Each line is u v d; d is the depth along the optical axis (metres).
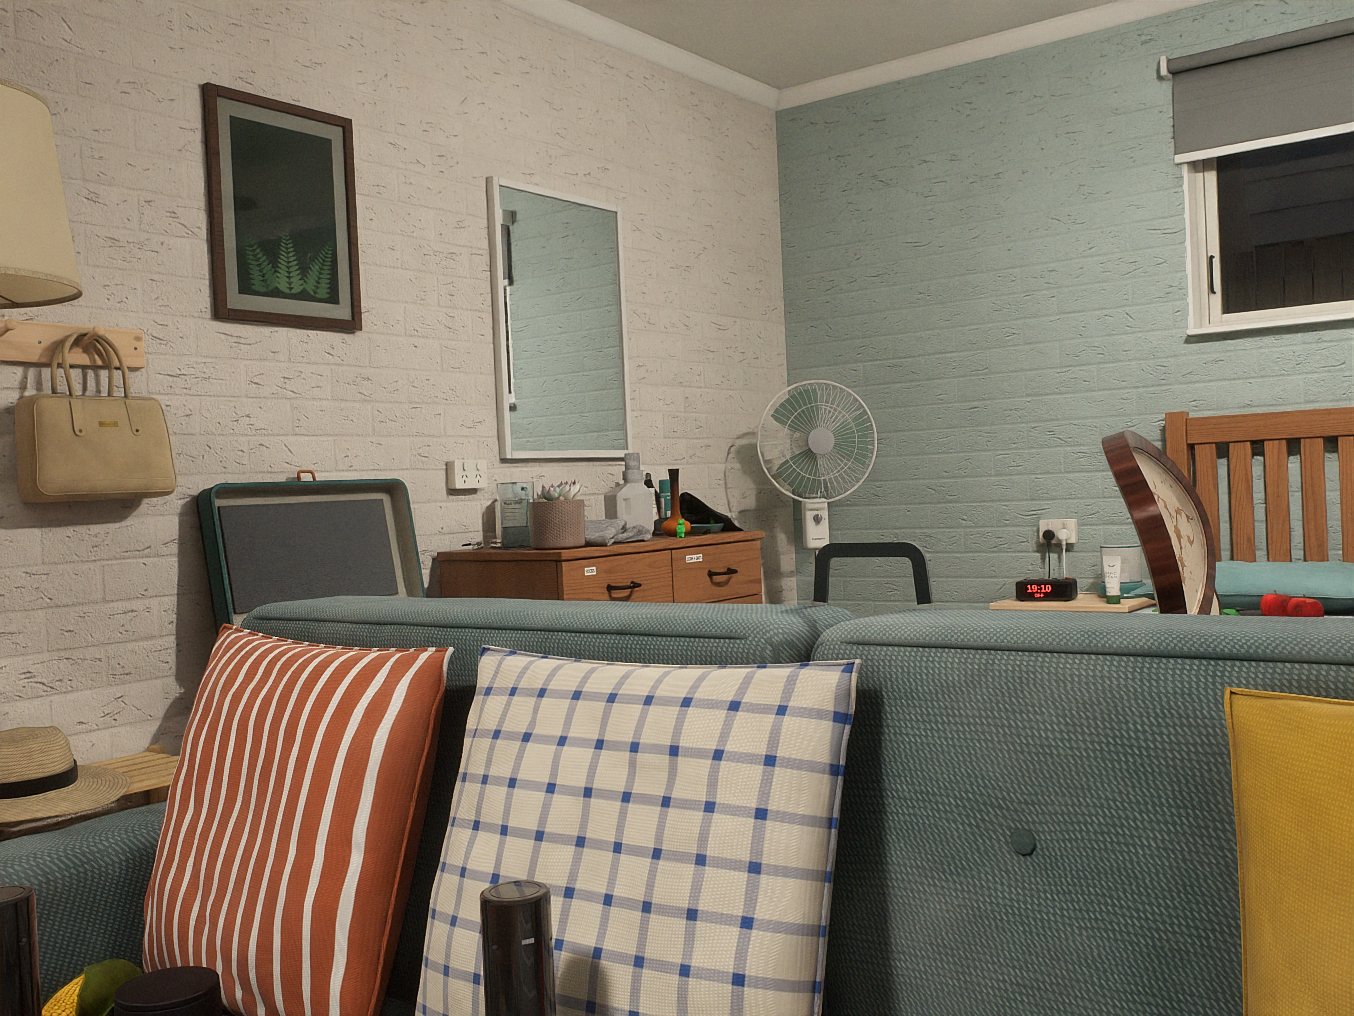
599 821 1.031
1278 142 3.703
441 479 3.350
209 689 1.402
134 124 2.682
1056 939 0.941
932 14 3.973
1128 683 0.905
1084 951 0.929
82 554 2.564
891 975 1.024
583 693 1.098
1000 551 4.286
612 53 3.980
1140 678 0.901
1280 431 3.691
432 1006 1.090
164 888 1.341
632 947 0.972
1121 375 4.023
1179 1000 0.890
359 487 3.107
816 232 4.659
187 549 2.752
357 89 3.163
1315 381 3.694
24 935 0.975
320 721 1.245
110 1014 1.259
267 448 2.922
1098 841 0.919
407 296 3.274
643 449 4.047
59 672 2.520
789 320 4.742
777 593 4.661
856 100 4.541
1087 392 4.092
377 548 3.106
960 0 3.866
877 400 4.537
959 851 0.984
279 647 1.381
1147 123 3.947
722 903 0.951
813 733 0.980
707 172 4.377
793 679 1.007
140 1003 1.097
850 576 4.632
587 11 3.803
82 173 2.587
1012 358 4.234
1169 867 0.890
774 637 1.100
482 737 1.145
